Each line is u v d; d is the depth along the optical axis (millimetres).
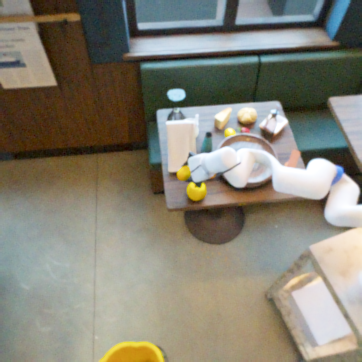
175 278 2057
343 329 1685
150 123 2128
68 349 1833
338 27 1875
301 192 1048
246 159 1156
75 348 1836
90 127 2312
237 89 2016
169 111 1790
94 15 1649
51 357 1810
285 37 1958
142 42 1901
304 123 2158
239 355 1836
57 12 1599
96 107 2162
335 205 1032
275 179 1079
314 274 1937
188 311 1954
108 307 1956
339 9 1844
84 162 2515
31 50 1667
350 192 1062
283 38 1952
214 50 1877
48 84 1855
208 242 2176
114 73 1953
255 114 1732
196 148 1658
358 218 990
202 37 1939
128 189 2395
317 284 1805
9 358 1803
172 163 1537
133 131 2400
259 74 1960
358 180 2482
